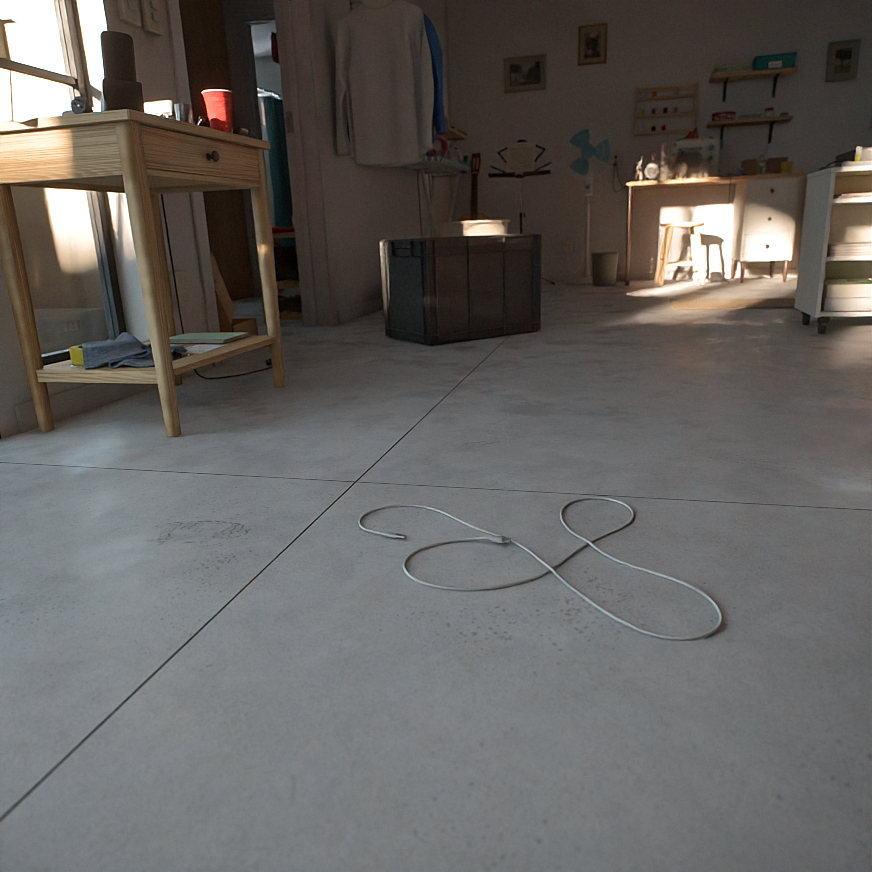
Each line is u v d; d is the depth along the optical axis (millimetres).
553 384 2059
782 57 4990
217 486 1316
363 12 3348
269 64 7548
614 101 5508
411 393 2019
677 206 5603
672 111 5425
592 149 5263
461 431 1612
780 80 5188
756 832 524
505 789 574
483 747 622
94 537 1107
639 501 1160
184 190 2048
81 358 1748
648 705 667
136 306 2247
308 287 3599
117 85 1472
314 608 867
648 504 1146
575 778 582
